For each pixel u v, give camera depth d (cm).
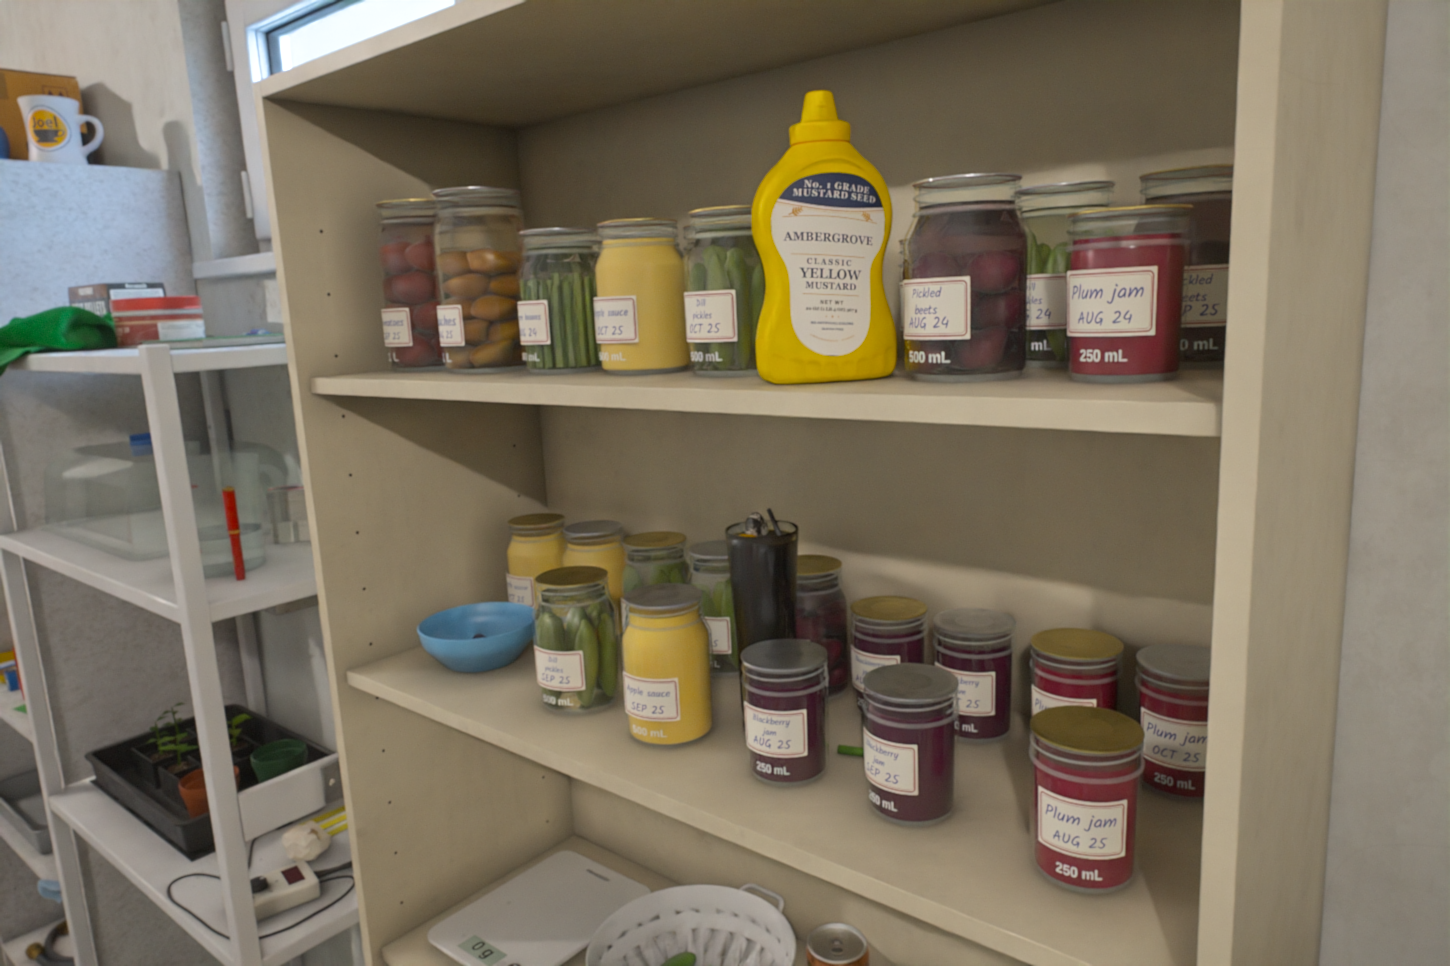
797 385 65.4
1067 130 76.8
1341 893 74.1
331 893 134.0
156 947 187.4
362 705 108.3
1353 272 60.7
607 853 129.7
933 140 84.1
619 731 87.8
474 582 118.6
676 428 109.4
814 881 107.8
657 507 113.5
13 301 161.5
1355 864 73.1
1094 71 74.8
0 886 232.8
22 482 164.6
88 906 177.6
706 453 107.2
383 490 108.2
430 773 116.0
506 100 101.4
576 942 109.1
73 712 173.2
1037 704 76.9
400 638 111.4
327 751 164.8
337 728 107.3
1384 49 63.1
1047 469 82.6
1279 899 58.5
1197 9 69.6
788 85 92.4
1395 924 72.1
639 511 115.6
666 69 91.2
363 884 110.3
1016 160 79.8
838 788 75.8
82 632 173.3
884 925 102.5
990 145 81.0
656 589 86.9
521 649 105.1
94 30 193.4
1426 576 67.2
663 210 105.1
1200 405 46.2
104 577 127.6
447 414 113.7
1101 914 59.2
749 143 96.5
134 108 187.7
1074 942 56.8
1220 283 61.2
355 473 105.4
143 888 139.7
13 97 187.3
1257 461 44.0
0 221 159.3
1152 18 71.6
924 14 77.1
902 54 84.6
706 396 66.1
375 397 106.5
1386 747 70.5
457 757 118.8
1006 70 79.1
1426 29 62.2
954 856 66.0
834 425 95.7
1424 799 69.5
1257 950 54.1
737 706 92.0
